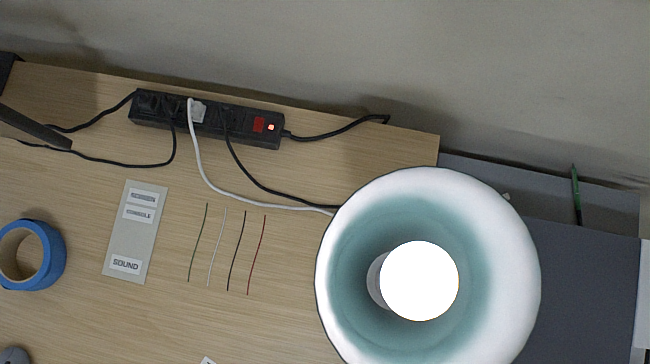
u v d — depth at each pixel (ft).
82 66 2.880
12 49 2.790
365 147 2.359
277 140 2.259
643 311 2.126
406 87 2.288
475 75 2.016
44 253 2.100
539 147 2.664
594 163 2.705
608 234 2.215
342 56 2.114
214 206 2.302
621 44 1.526
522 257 1.062
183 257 2.249
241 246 2.258
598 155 2.568
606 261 2.185
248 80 2.609
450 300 1.055
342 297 1.332
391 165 2.338
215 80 2.704
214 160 2.353
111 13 2.108
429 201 1.251
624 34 1.467
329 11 1.774
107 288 2.218
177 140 2.378
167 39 2.284
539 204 2.748
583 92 1.925
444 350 1.210
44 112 2.424
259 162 2.348
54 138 1.878
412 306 1.036
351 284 1.385
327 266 1.161
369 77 2.267
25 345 2.155
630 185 2.933
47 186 2.333
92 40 2.452
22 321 2.182
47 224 2.264
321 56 2.155
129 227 2.276
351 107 2.696
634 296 2.144
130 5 2.005
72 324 2.179
